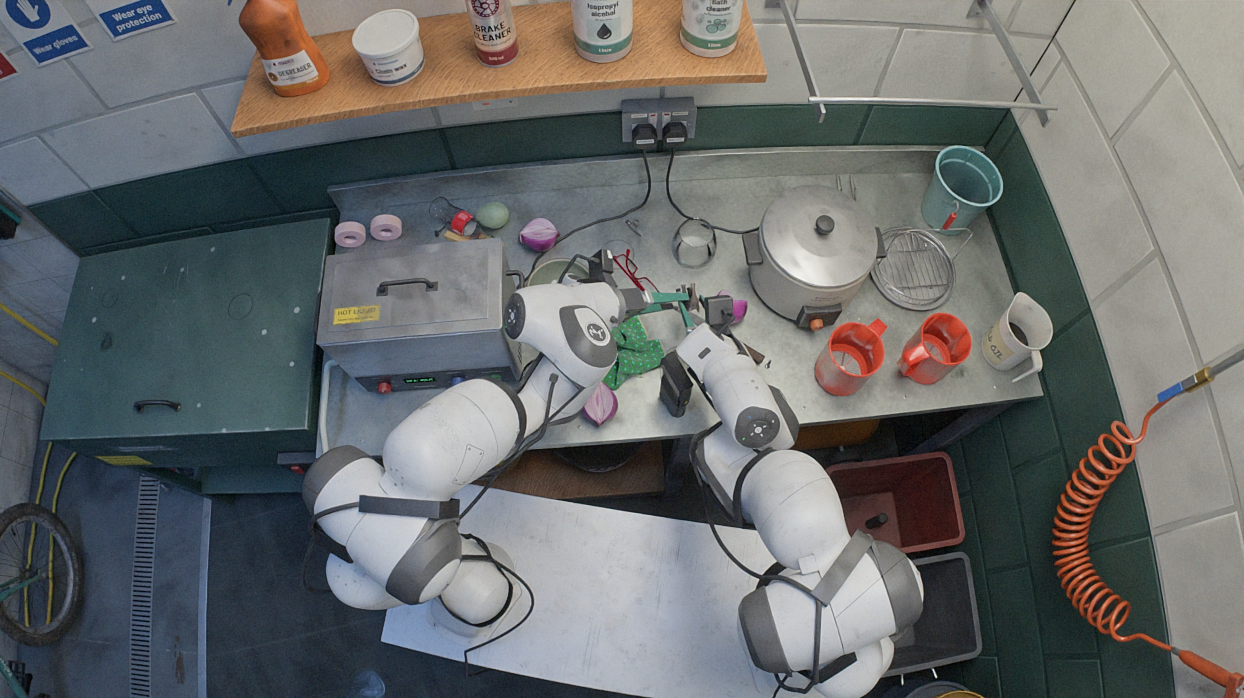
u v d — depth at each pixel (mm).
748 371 1019
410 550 707
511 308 1009
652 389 1340
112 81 1035
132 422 1305
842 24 1131
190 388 1335
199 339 1381
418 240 1482
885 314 1395
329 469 743
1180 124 837
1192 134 814
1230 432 790
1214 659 779
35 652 1889
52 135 1118
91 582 2011
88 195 1321
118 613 1972
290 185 1426
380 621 1999
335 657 1950
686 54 998
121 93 1069
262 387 1334
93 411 1315
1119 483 1073
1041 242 1296
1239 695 709
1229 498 788
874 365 1269
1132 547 1025
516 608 1345
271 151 1313
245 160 1325
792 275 1241
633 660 1302
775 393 1043
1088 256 1139
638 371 1333
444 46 1018
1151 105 896
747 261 1298
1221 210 779
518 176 1468
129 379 1345
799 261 1244
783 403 1032
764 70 984
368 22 942
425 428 739
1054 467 1296
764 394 982
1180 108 829
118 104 1092
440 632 1316
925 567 1797
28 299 1683
